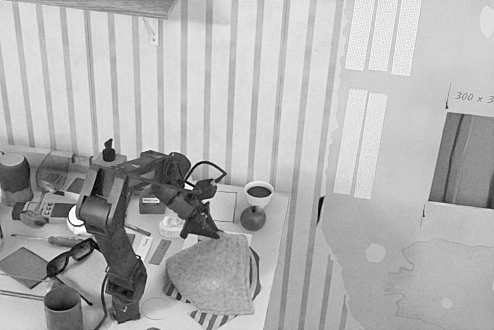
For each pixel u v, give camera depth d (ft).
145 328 6.297
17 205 7.292
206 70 7.312
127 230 7.223
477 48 6.800
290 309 8.776
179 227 7.167
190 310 6.474
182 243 7.117
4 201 7.422
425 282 8.281
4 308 6.395
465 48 6.817
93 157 7.796
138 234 7.186
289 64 7.152
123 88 7.552
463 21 6.689
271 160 7.743
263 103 7.411
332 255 8.271
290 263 8.416
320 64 7.105
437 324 8.571
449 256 8.050
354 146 7.512
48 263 6.573
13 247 6.972
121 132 7.830
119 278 6.121
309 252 8.296
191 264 6.586
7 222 7.234
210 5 6.956
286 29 6.971
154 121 7.702
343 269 8.352
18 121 7.946
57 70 7.553
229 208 7.542
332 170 7.699
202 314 6.414
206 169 7.918
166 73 7.393
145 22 6.850
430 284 8.285
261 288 6.704
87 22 7.228
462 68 6.921
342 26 6.875
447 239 7.939
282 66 7.173
